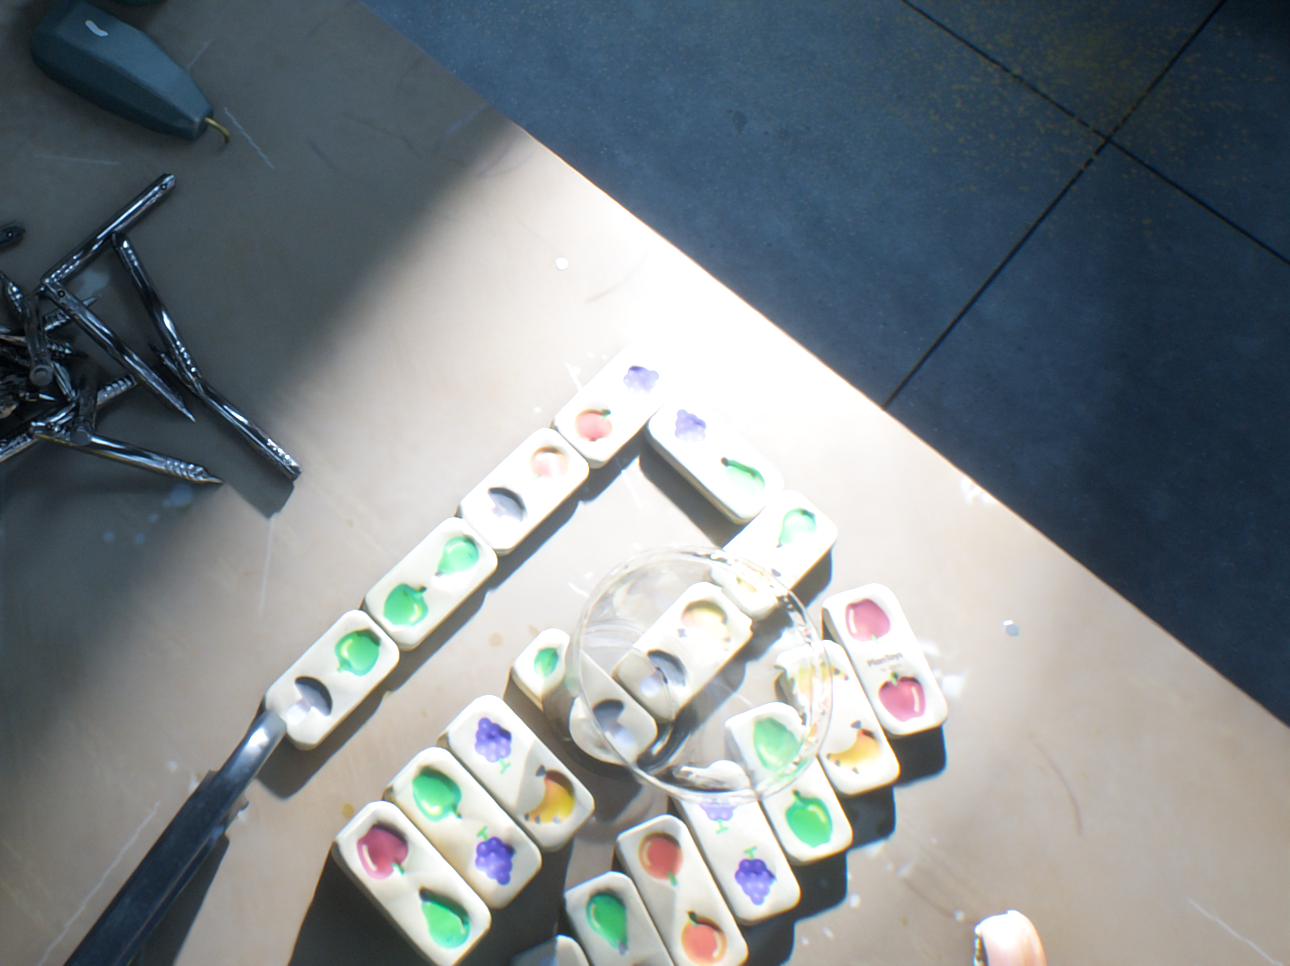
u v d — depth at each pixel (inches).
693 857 28.69
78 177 35.47
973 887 28.67
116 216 34.49
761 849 28.70
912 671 29.92
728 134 70.48
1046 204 68.52
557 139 70.65
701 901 28.38
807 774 29.20
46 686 30.73
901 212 68.58
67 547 31.88
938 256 67.64
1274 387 64.69
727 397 32.78
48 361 29.94
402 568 31.07
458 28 73.29
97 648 31.01
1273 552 61.84
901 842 29.04
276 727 24.17
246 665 30.77
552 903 28.79
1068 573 31.02
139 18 37.22
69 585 31.55
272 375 33.31
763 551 30.97
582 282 33.98
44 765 30.10
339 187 35.15
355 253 34.45
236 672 30.72
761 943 28.40
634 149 70.31
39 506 32.26
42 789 29.92
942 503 31.69
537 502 31.57
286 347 33.57
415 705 30.35
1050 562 31.12
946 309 66.60
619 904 28.41
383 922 28.74
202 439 32.76
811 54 72.09
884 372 65.50
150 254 34.60
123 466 32.57
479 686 30.46
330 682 30.19
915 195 68.90
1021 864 28.81
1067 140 69.80
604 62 72.26
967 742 29.74
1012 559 31.17
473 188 35.03
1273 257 67.12
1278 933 28.20
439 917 26.95
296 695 30.10
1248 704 29.84
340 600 31.25
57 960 28.65
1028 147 69.72
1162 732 29.70
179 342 32.70
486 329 33.60
